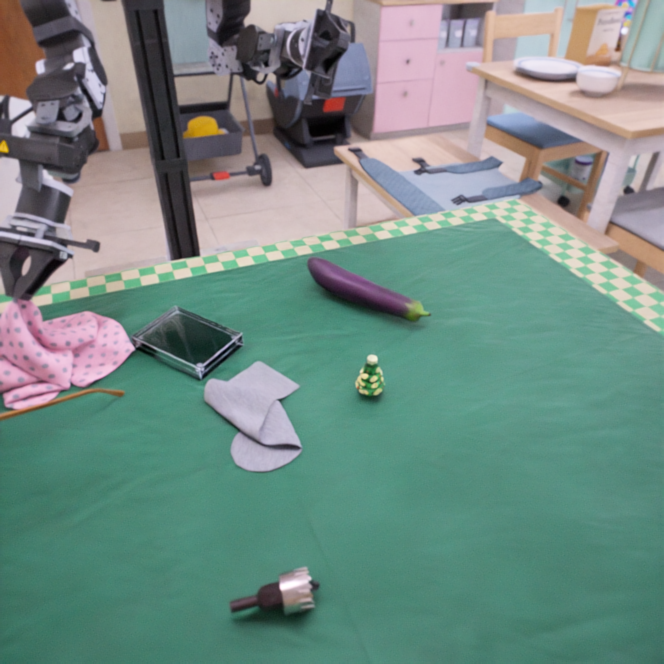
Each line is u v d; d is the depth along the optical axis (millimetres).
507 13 3327
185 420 679
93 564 531
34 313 704
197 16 2478
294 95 2915
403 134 3612
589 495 605
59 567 528
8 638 477
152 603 503
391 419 688
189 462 629
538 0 3195
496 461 639
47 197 674
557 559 545
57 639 477
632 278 963
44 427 666
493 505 592
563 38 3404
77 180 731
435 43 3286
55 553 539
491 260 1000
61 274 2224
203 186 2931
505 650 477
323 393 721
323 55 817
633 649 480
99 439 653
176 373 746
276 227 2581
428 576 528
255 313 858
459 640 483
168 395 713
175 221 1159
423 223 1112
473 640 483
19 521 565
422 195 1807
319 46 838
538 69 1942
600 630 492
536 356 790
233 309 865
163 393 715
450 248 1032
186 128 3065
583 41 1946
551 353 796
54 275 2218
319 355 782
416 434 669
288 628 488
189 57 2627
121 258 2332
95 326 785
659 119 1567
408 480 615
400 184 1872
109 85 3105
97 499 588
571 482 618
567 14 3319
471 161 2070
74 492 594
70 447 642
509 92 1948
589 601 512
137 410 691
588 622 497
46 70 785
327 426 676
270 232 2541
